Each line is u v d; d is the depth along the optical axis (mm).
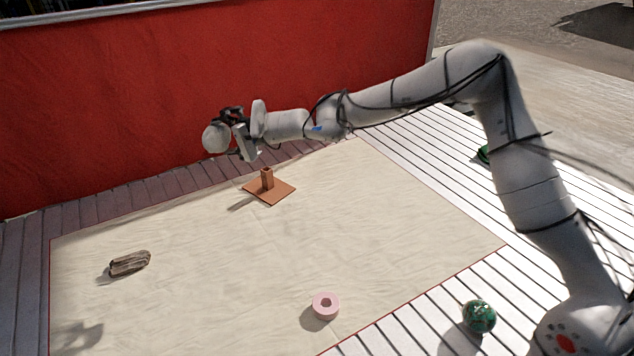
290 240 1102
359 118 725
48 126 1133
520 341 830
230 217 1192
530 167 531
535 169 528
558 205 519
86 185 1282
